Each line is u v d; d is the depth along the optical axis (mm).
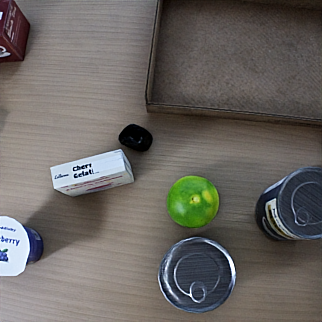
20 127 500
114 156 404
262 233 449
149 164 478
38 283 450
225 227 454
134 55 515
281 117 455
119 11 534
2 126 502
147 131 469
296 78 485
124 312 437
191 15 516
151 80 474
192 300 334
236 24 509
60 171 404
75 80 511
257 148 474
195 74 494
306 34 500
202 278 339
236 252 446
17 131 499
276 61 492
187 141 482
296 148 471
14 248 388
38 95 510
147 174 475
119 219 464
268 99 480
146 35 521
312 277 433
